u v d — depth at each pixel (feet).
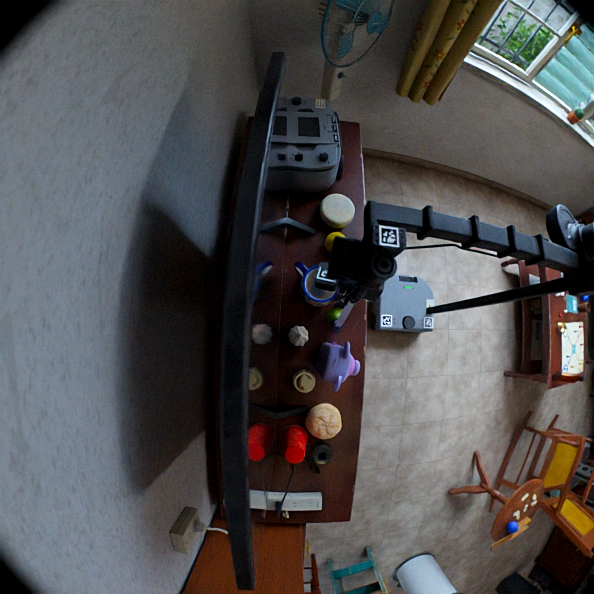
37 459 0.412
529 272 4.471
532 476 4.131
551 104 2.161
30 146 0.355
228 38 1.558
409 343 4.609
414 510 4.176
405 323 4.061
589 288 1.130
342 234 2.197
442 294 4.766
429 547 4.029
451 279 4.819
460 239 1.198
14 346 0.412
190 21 0.884
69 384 0.655
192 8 0.816
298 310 2.264
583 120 2.050
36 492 0.351
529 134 3.071
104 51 0.451
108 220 0.864
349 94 3.380
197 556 1.473
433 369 4.575
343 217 2.251
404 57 2.418
